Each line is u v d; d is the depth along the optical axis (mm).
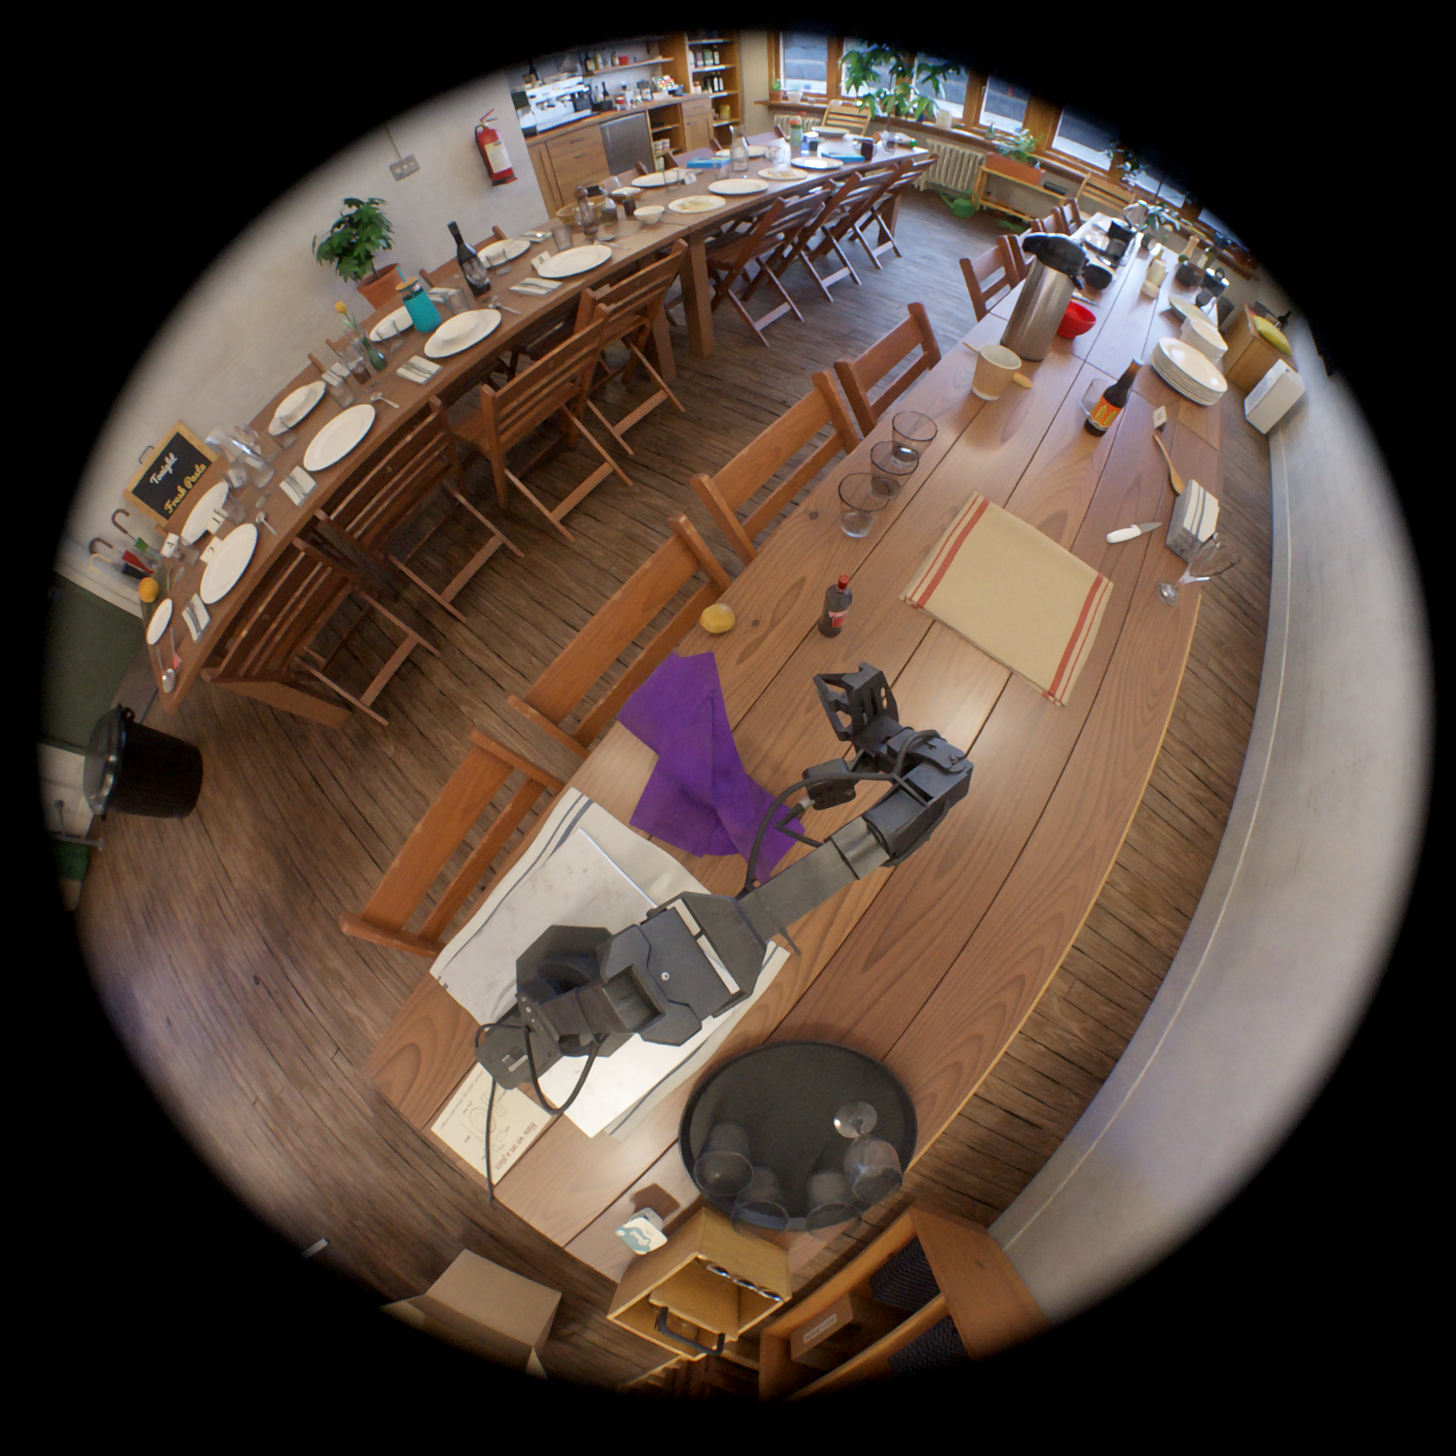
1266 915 938
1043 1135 1087
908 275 2314
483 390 968
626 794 728
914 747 448
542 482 1883
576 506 1828
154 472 1271
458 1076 607
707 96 2324
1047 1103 1122
